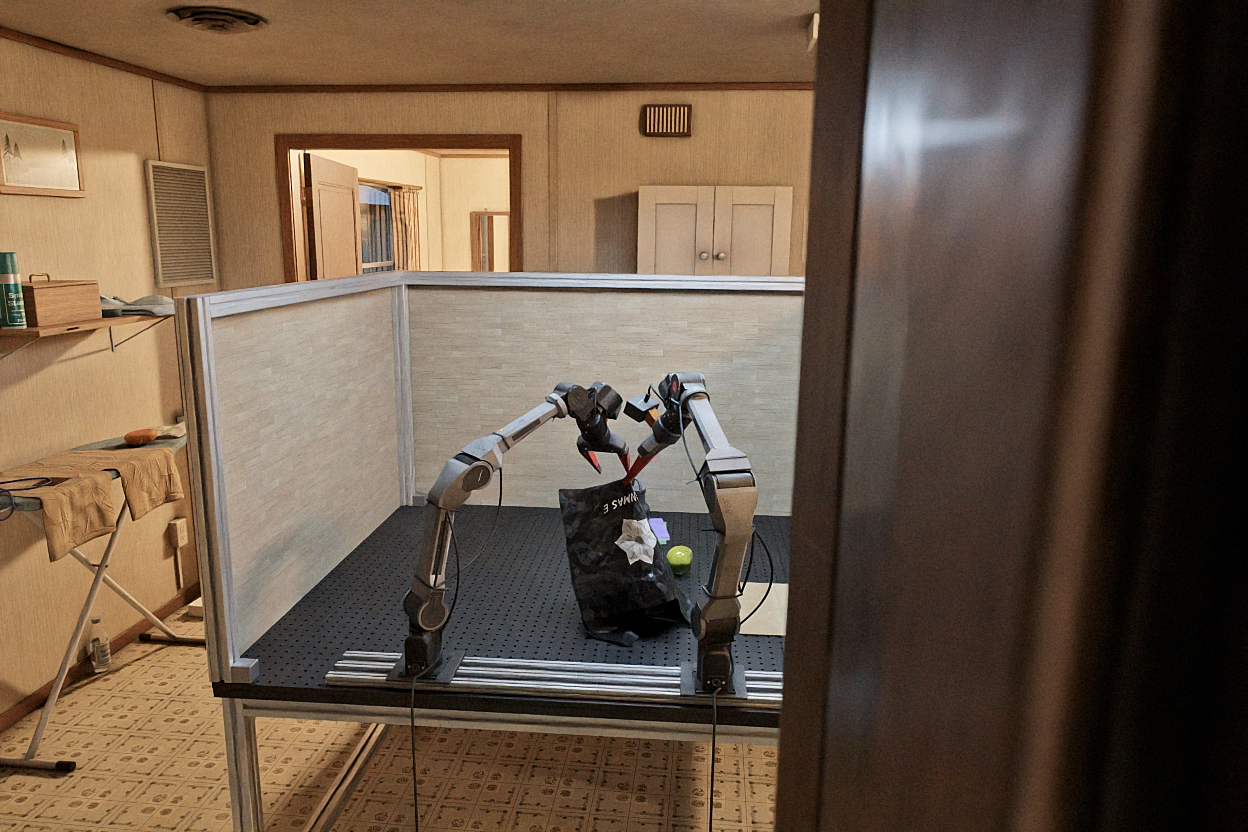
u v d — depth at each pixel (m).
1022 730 0.061
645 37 2.881
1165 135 0.052
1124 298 0.054
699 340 2.707
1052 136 0.057
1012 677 0.061
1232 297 0.053
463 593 2.173
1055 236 0.056
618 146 3.838
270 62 3.387
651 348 2.724
